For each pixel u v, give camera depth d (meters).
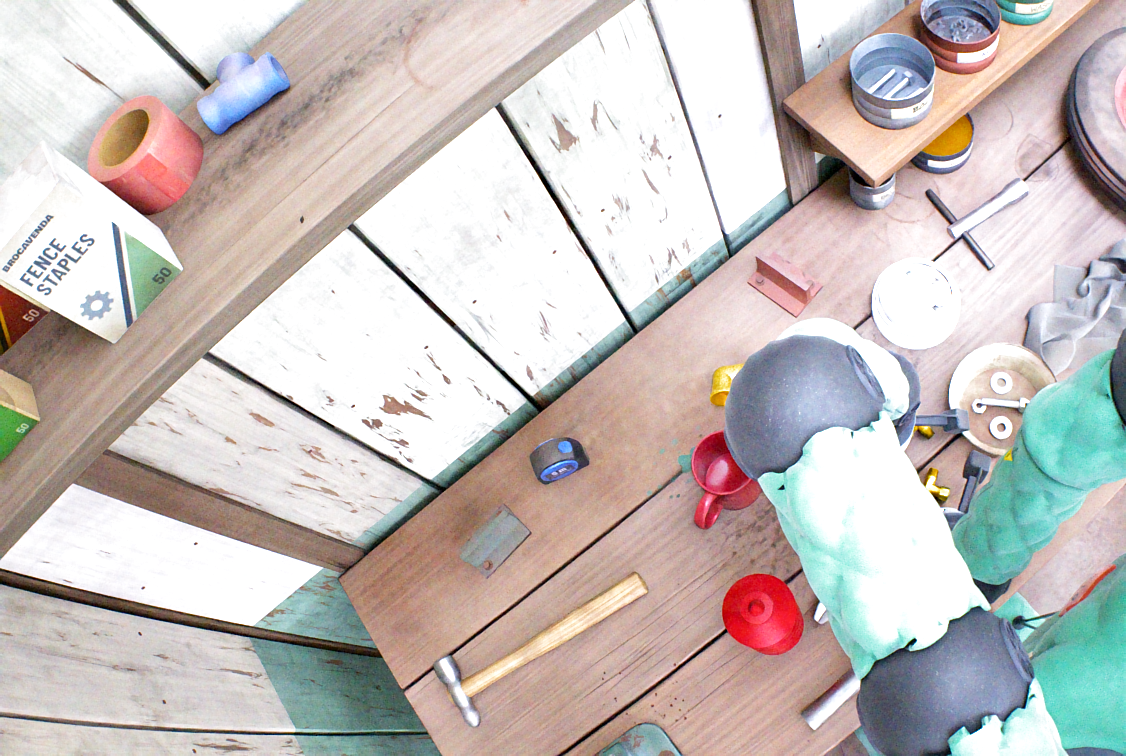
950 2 0.989
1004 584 0.740
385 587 1.272
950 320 1.108
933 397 1.119
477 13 0.538
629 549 1.181
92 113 0.569
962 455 1.083
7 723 0.715
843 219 1.238
